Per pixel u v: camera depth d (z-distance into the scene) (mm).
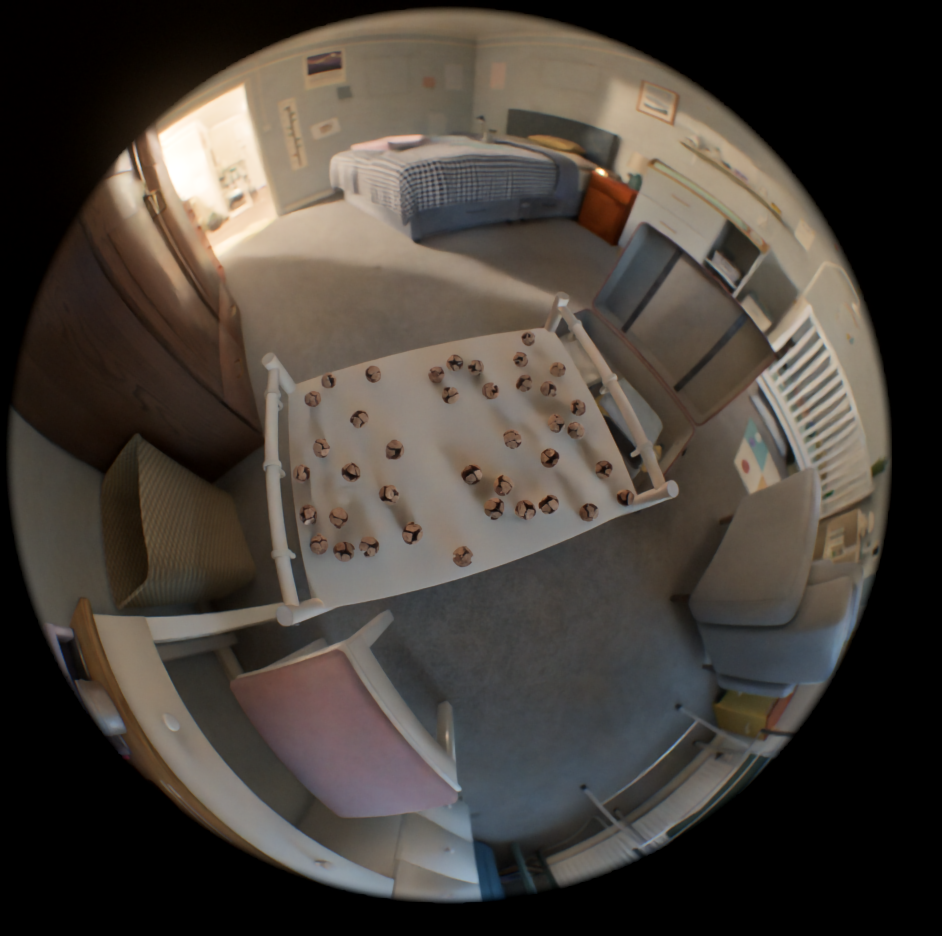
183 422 595
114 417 359
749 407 1109
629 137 800
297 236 1611
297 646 699
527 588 796
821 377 406
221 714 379
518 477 404
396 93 1050
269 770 322
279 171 1409
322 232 1597
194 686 371
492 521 381
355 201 1615
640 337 1004
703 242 853
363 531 373
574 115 935
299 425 429
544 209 1551
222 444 788
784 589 242
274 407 360
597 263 1473
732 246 826
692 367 842
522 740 586
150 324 322
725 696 460
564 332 1123
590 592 785
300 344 1132
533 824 346
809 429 604
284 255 1491
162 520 421
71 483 221
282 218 1865
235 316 1059
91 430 291
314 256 1442
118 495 431
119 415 373
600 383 1049
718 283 513
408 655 715
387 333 1145
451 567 358
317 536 346
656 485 330
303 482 395
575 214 1705
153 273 311
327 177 1806
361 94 923
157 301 343
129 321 263
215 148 1413
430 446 419
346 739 274
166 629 227
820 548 492
